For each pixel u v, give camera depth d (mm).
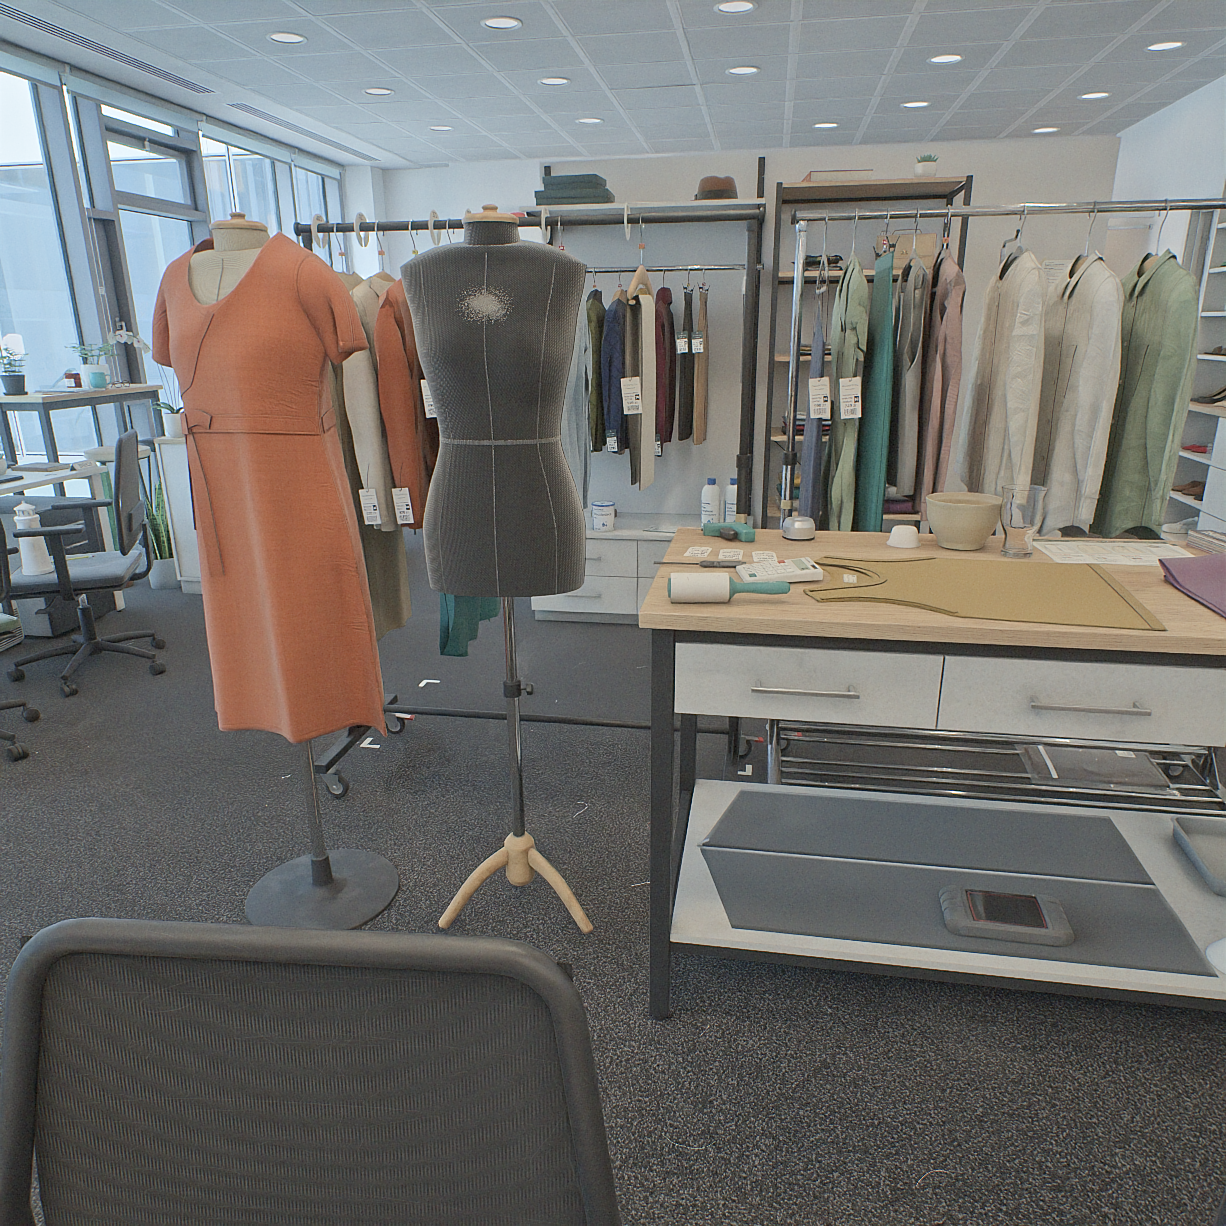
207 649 4056
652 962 1816
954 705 1543
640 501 4579
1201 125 6064
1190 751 2550
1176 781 2808
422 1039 636
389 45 4990
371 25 4655
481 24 4640
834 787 2548
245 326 1737
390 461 2430
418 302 1733
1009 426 2162
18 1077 643
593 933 2136
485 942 603
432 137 7430
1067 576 1738
